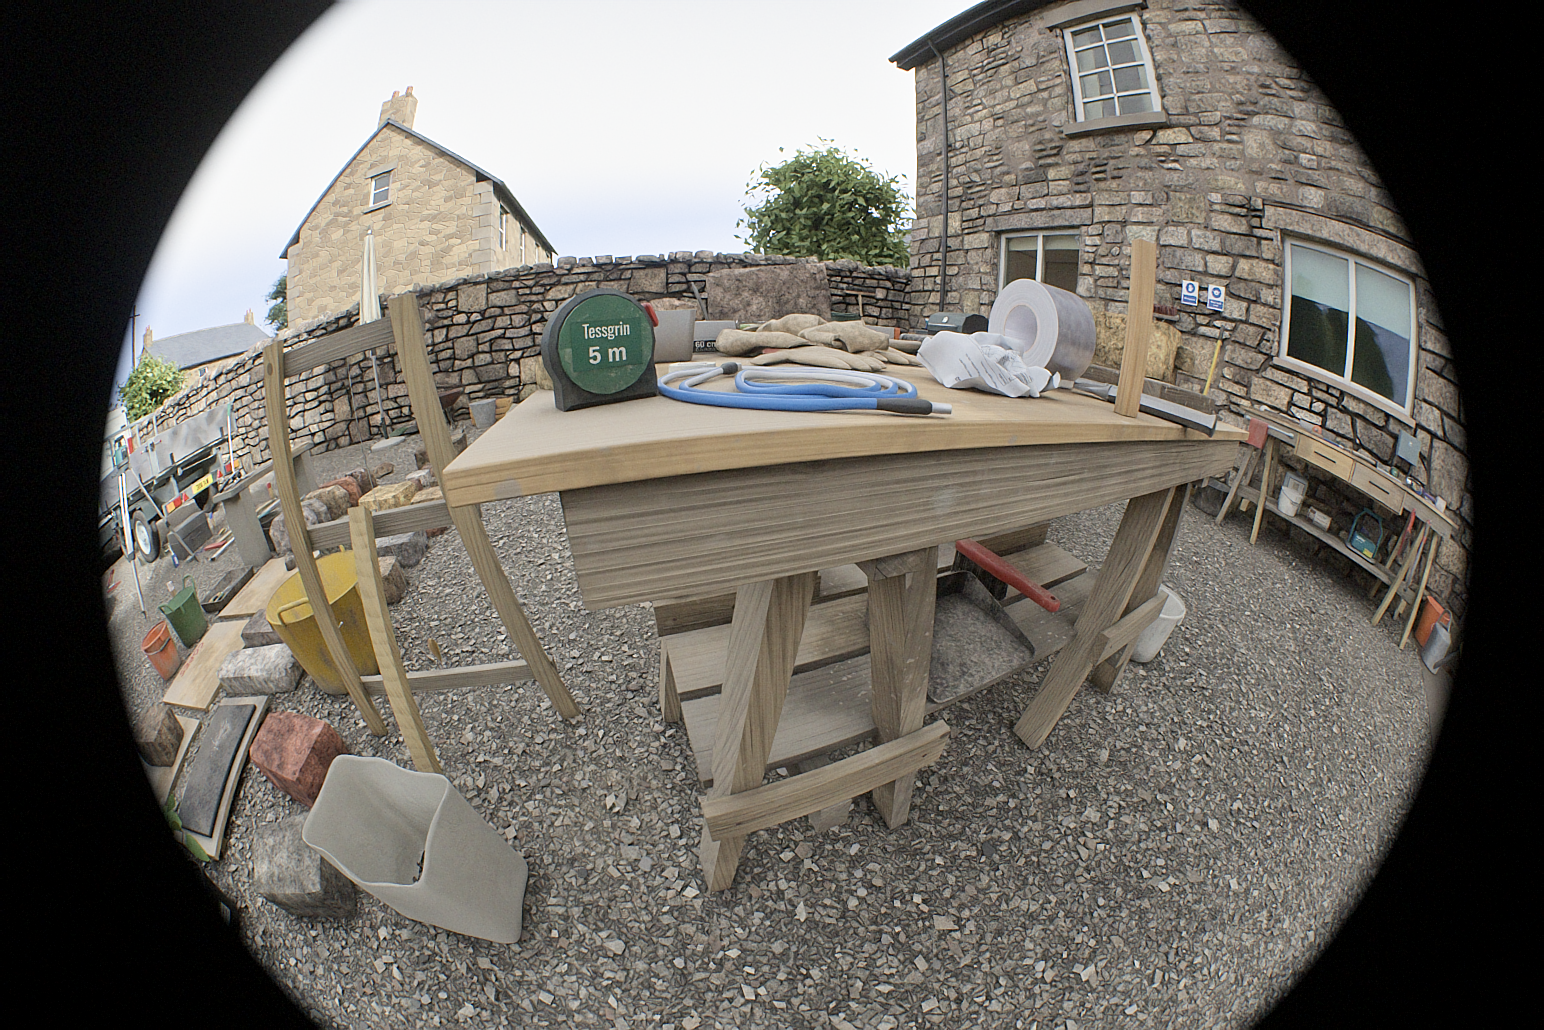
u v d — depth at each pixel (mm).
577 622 1174
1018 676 999
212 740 311
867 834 649
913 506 257
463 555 1474
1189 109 1311
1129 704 853
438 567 1374
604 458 170
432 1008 202
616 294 230
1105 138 2231
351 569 910
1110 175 2407
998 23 2385
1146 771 660
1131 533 624
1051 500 314
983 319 4212
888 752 464
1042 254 3598
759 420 207
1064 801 651
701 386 319
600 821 639
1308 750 485
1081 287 3173
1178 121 1476
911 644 406
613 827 632
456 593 1238
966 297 4666
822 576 909
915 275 5453
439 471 561
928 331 4706
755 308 1162
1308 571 1336
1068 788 678
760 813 413
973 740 829
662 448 178
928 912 497
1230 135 1120
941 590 825
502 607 695
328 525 504
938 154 4290
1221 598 1225
